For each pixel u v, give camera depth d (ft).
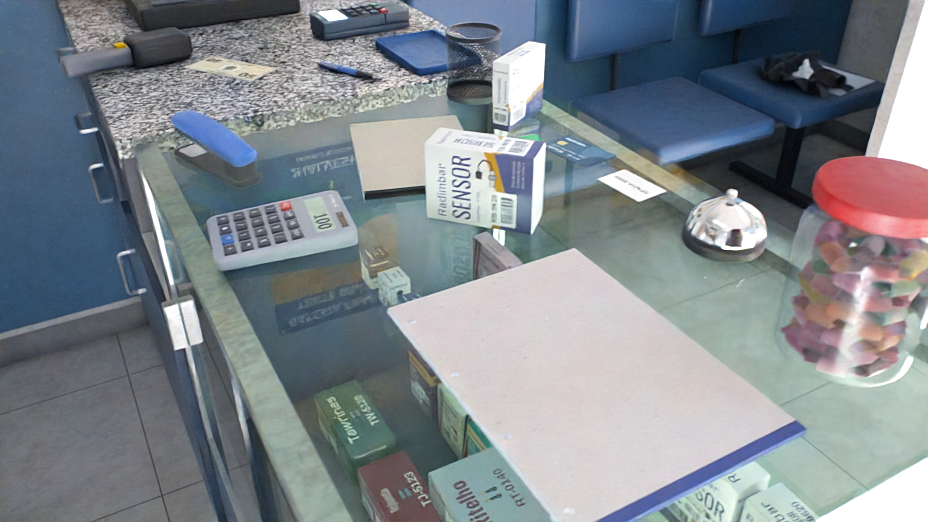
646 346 2.219
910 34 6.313
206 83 4.060
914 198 1.889
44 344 6.904
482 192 2.743
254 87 4.008
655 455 1.875
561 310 2.363
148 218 3.818
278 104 3.813
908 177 1.981
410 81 4.070
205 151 3.295
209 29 4.853
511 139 2.740
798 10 9.527
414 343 2.250
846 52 10.192
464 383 2.092
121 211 5.524
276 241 2.630
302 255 2.653
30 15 5.675
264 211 2.820
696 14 8.763
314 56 4.413
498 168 2.672
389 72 4.186
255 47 4.552
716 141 7.201
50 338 6.905
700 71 9.215
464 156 2.692
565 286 2.469
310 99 3.866
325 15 4.721
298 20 5.008
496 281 2.494
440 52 4.430
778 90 8.096
